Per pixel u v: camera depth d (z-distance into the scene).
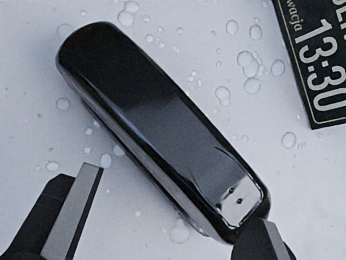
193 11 0.202
